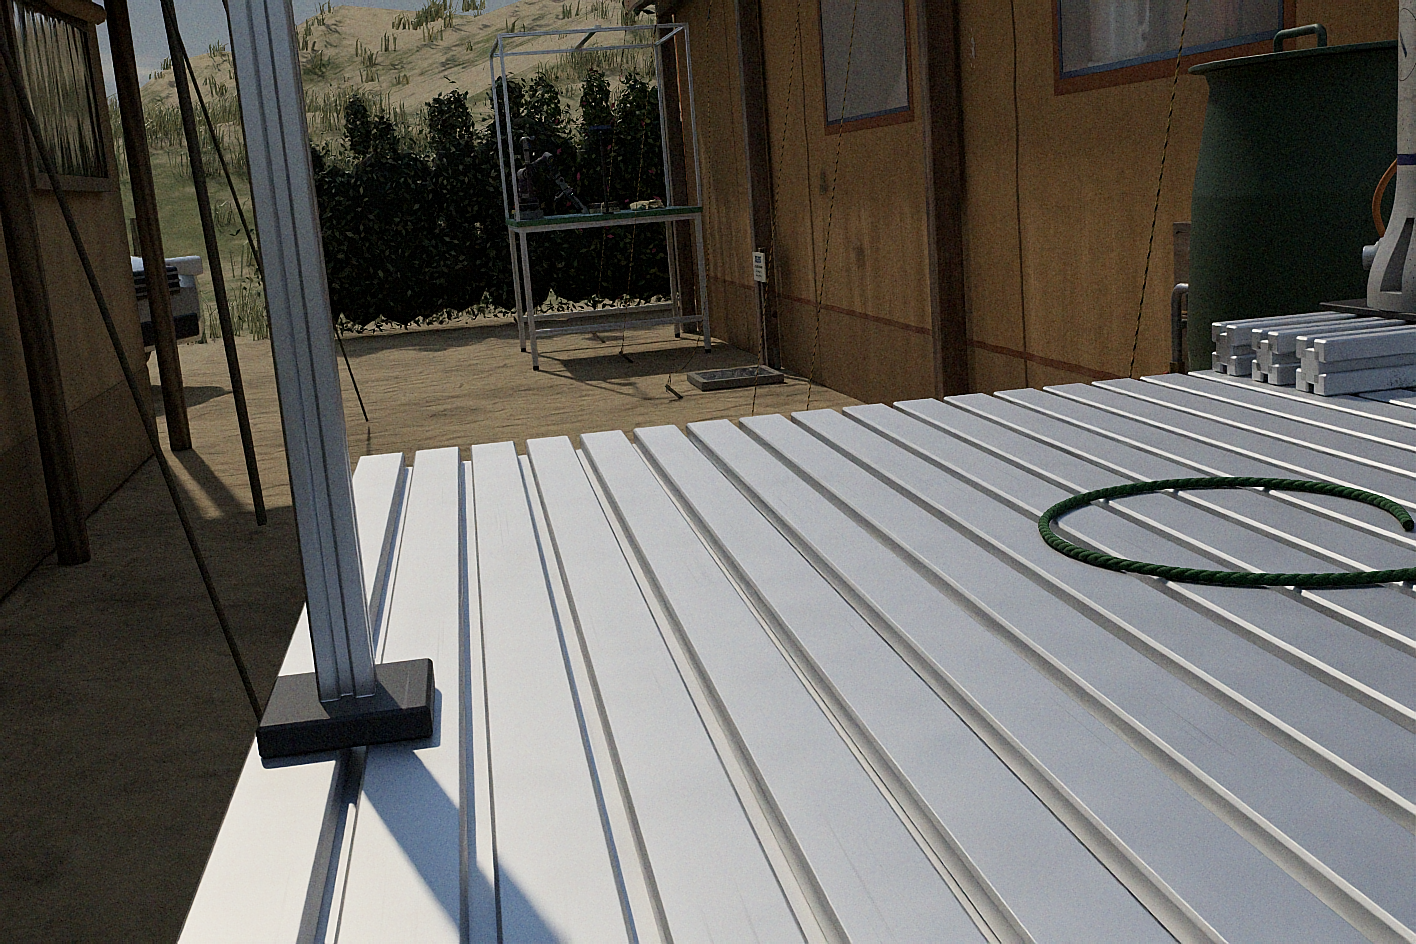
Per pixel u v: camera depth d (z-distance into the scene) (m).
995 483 0.877
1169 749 0.473
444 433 6.402
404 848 0.443
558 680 0.584
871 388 6.188
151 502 5.328
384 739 0.529
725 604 0.671
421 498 0.966
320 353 0.521
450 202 11.315
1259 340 1.158
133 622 3.743
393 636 0.662
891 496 0.864
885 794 0.484
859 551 0.745
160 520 4.992
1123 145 3.768
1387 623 0.575
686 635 0.631
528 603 0.698
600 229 11.590
